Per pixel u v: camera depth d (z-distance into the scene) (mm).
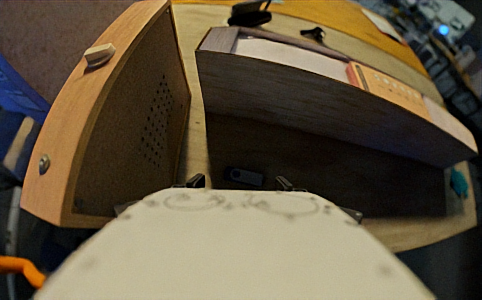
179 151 237
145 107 131
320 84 181
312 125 260
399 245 214
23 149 185
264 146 261
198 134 255
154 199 68
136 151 121
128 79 99
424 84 474
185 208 58
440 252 878
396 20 2793
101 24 154
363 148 285
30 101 114
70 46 120
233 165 243
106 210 81
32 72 81
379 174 267
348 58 382
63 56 116
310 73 170
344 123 238
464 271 753
